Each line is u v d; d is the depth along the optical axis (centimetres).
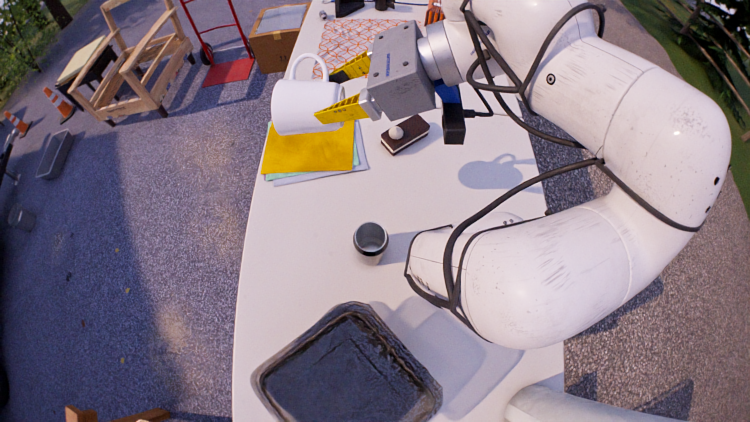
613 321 121.2
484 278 14.7
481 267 15.2
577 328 12.2
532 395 43.5
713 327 111.7
